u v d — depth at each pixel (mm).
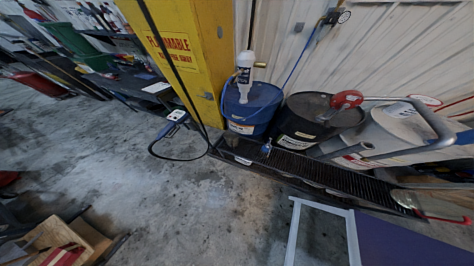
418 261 424
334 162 1108
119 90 1410
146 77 1410
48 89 2290
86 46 1456
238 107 868
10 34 2378
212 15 648
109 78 1352
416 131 679
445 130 335
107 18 1012
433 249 446
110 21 1031
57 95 2419
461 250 444
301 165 931
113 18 986
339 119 751
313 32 696
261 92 994
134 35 1009
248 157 980
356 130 839
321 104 871
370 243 456
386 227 491
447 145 322
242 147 1010
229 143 1082
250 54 539
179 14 574
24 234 838
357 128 834
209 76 879
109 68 1616
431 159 633
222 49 858
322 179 822
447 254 437
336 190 768
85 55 1496
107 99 2449
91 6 1003
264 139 1584
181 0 520
